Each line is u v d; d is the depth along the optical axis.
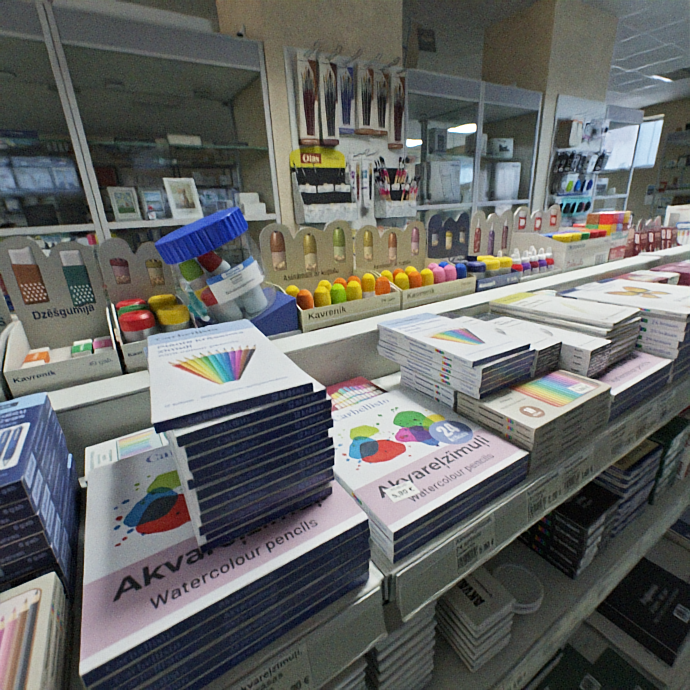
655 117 6.766
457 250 0.924
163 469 0.316
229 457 0.223
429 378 0.469
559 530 0.581
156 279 0.585
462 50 3.799
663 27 3.514
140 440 0.392
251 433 0.228
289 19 1.889
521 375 0.446
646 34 3.649
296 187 2.062
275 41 1.881
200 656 0.210
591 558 0.599
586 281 0.880
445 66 4.211
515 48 3.150
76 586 0.284
